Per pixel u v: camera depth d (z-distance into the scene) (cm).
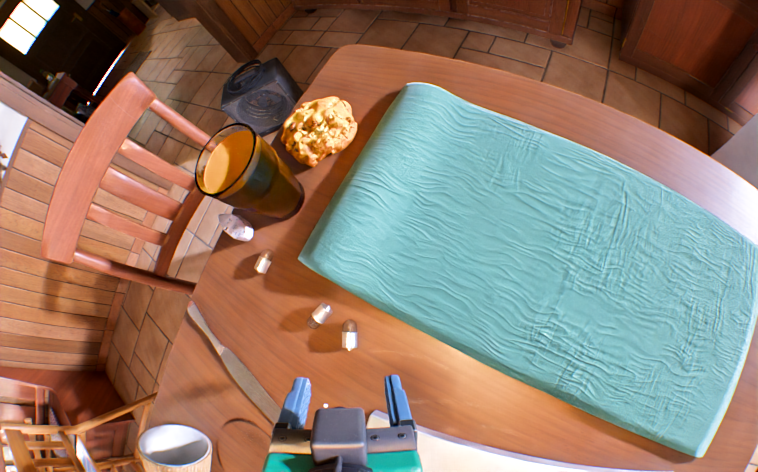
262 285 35.5
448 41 132.0
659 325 22.9
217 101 165.6
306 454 12.6
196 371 34.9
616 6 106.4
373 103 38.4
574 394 23.6
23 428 38.5
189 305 37.0
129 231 51.5
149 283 57.7
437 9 123.8
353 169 34.5
